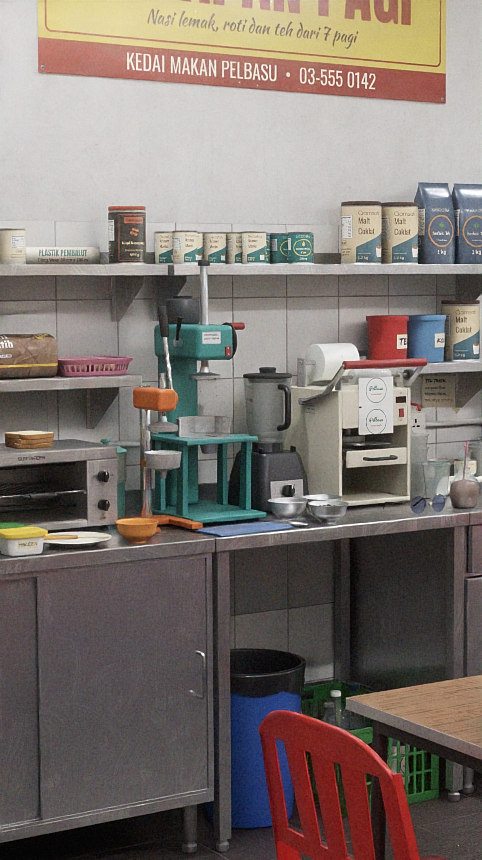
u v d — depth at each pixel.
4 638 4.177
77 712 4.280
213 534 4.486
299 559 5.376
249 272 4.940
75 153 4.856
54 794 4.262
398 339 5.301
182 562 4.414
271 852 4.539
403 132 5.476
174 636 4.417
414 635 5.168
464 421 5.672
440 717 3.093
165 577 4.390
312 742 2.811
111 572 4.304
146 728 4.392
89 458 4.536
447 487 5.339
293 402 5.136
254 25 5.144
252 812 4.719
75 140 4.853
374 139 5.416
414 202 5.308
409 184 5.504
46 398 4.862
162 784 4.430
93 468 4.545
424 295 5.572
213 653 4.508
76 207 4.870
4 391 4.551
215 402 5.167
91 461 4.541
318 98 5.290
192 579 4.435
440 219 5.416
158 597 4.383
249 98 5.155
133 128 4.950
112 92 4.905
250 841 4.629
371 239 5.220
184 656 4.438
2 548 4.181
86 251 4.800
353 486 5.331
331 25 5.294
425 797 4.978
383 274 5.204
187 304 4.805
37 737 4.245
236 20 5.109
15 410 4.812
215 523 4.708
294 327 5.303
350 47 5.338
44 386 4.613
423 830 4.712
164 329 4.606
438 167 5.563
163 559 4.377
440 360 5.404
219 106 5.100
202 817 4.840
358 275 5.421
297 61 5.236
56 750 4.256
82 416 4.928
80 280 4.893
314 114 5.286
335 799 2.797
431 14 5.500
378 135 5.424
